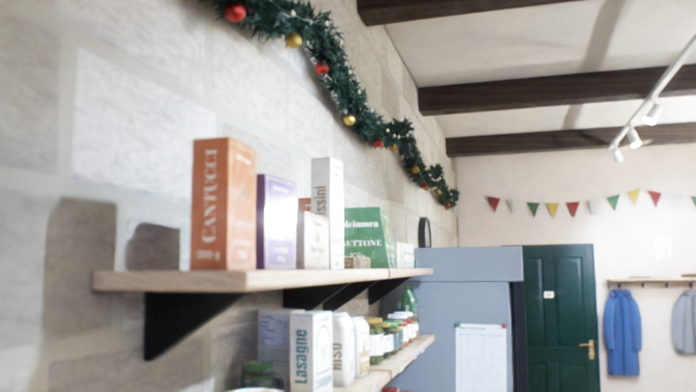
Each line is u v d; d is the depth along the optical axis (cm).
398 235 304.8
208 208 80.3
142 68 96.5
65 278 77.2
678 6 268.7
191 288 77.1
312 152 178.3
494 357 238.8
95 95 84.8
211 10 120.3
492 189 633.4
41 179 74.3
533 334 604.6
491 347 239.6
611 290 580.7
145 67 97.3
